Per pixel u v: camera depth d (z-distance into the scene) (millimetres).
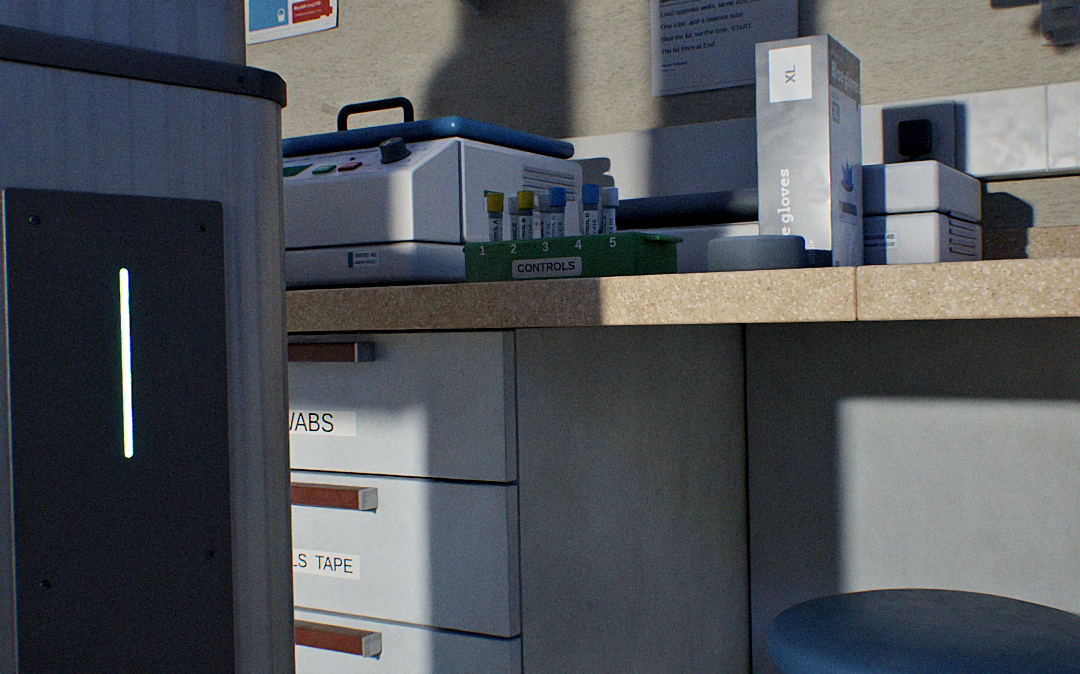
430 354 1077
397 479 1103
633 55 1620
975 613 1139
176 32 616
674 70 1583
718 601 1437
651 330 1286
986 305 794
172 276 593
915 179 1121
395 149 1225
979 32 1382
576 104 1669
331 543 1146
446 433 1070
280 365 649
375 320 1073
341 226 1229
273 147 646
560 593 1111
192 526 601
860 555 1441
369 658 1124
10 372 533
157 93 590
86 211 560
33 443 541
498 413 1039
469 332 1054
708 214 1254
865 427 1434
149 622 583
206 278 608
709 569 1415
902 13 1428
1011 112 1319
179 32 617
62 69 554
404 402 1094
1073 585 1315
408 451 1093
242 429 625
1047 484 1327
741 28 1532
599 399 1182
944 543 1388
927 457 1396
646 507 1270
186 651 598
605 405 1193
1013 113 1318
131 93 580
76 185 559
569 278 1056
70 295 554
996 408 1354
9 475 535
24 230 538
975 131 1339
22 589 537
